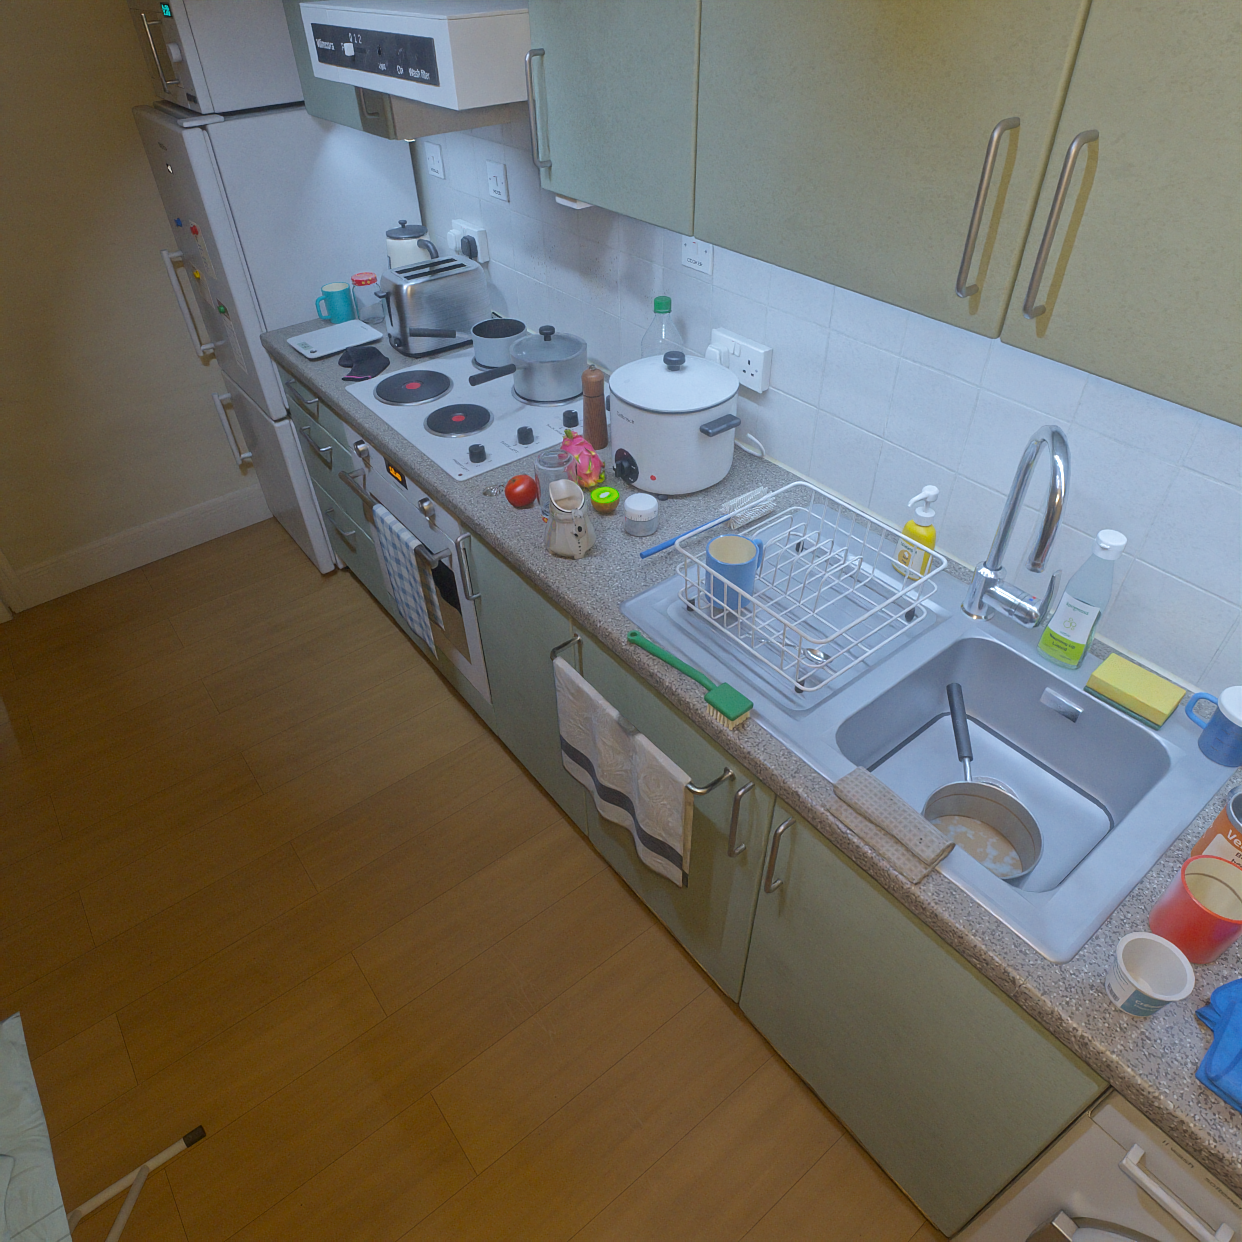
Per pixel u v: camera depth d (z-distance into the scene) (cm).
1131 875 95.7
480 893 197.4
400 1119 159.9
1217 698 107.0
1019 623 124.8
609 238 182.4
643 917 191.8
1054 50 72.1
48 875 202.8
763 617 133.4
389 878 200.9
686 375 152.4
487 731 236.6
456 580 186.8
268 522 321.4
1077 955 89.0
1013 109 77.0
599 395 167.9
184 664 260.6
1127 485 114.3
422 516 187.0
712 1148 155.0
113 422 272.4
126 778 225.9
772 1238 143.8
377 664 258.8
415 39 127.8
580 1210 147.8
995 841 118.3
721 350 162.2
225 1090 164.3
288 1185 151.4
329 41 151.2
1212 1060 79.0
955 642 127.5
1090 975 87.2
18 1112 84.4
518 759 228.5
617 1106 161.0
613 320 194.0
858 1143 154.9
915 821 98.6
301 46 194.7
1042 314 83.3
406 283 202.8
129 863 205.2
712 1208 147.5
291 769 227.4
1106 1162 93.8
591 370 165.6
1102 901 93.4
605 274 189.0
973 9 75.9
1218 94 64.2
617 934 188.7
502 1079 165.3
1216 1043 79.9
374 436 184.8
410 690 249.8
